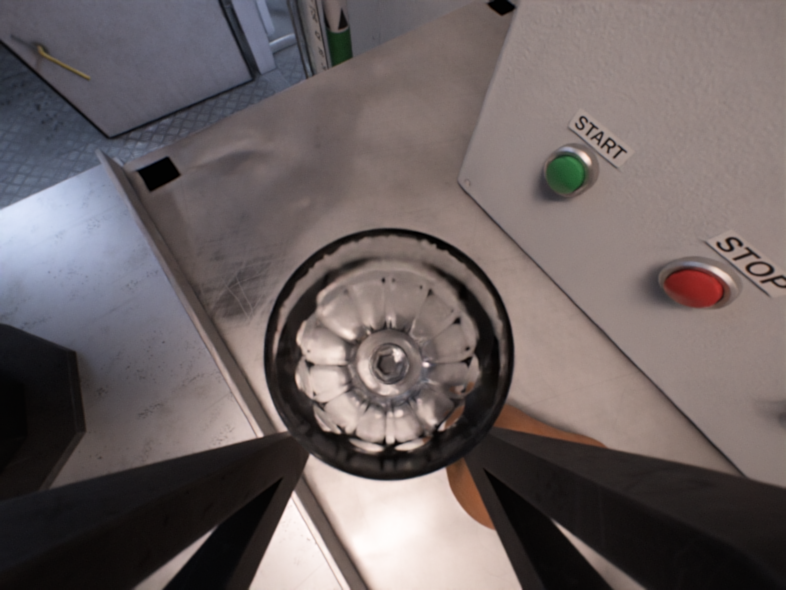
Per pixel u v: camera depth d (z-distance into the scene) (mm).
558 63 150
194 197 267
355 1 699
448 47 345
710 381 185
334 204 270
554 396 222
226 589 53
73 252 332
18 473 255
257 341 227
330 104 309
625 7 119
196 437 277
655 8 112
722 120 115
